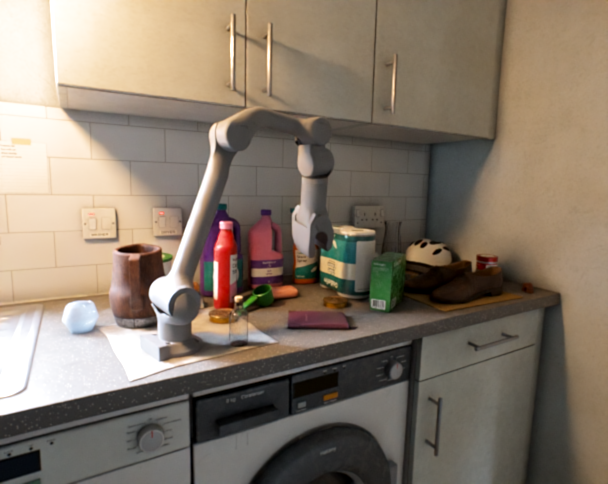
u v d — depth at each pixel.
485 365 1.227
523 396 1.366
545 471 1.397
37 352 0.774
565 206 1.298
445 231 1.727
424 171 1.775
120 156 1.152
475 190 1.588
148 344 0.773
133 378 0.680
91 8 0.803
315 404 0.942
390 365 1.034
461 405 1.192
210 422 0.810
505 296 1.253
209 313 0.977
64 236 1.106
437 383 1.120
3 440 0.634
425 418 1.114
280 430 0.905
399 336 0.961
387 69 1.200
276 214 1.432
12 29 1.000
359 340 0.898
